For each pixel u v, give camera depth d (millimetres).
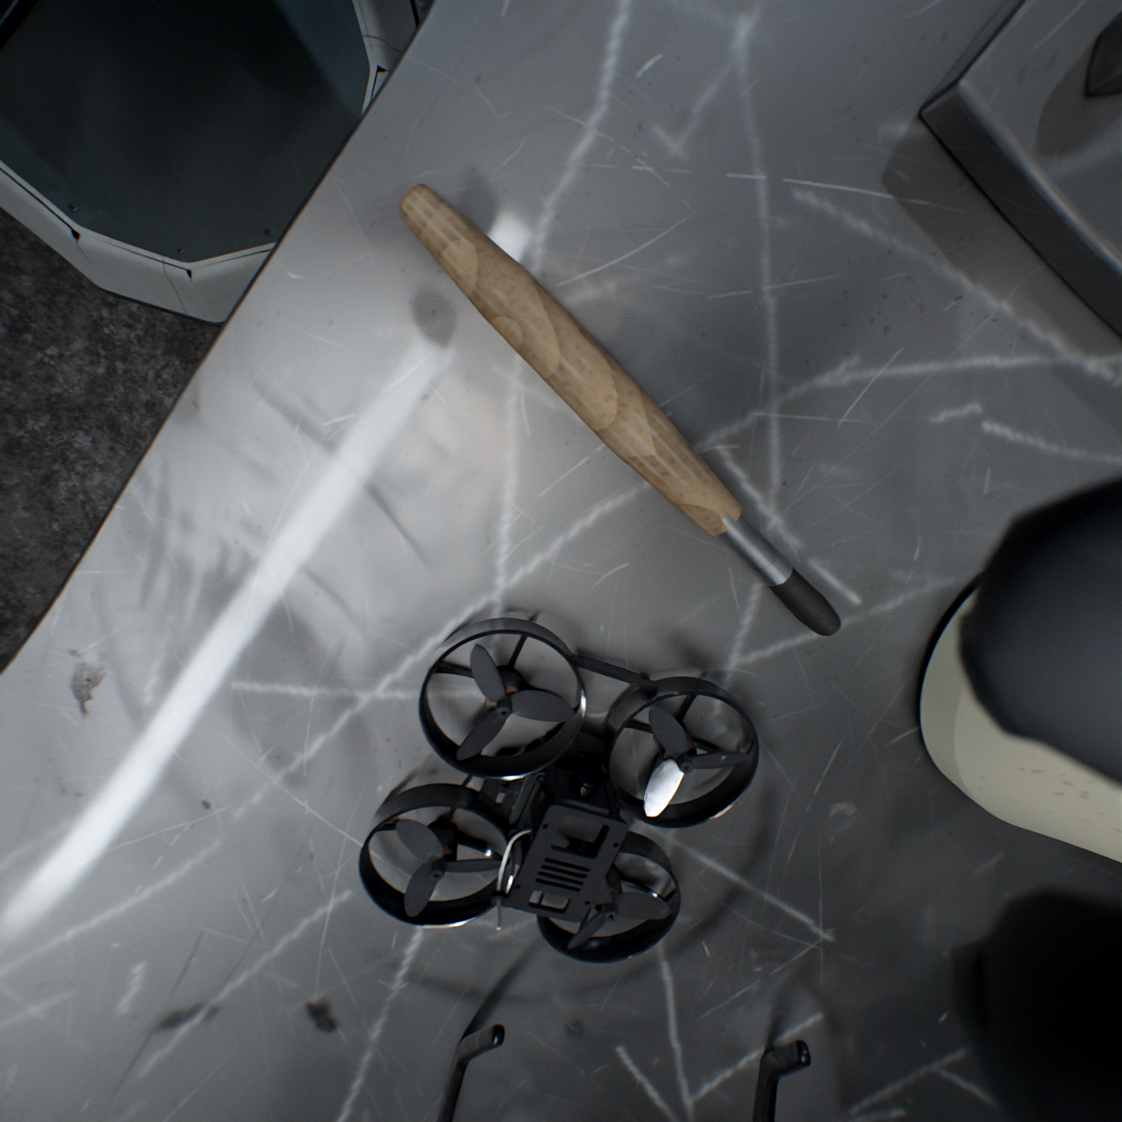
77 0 649
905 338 165
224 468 157
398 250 147
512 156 144
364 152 141
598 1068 226
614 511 170
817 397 167
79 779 175
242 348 149
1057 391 173
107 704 170
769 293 158
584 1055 224
